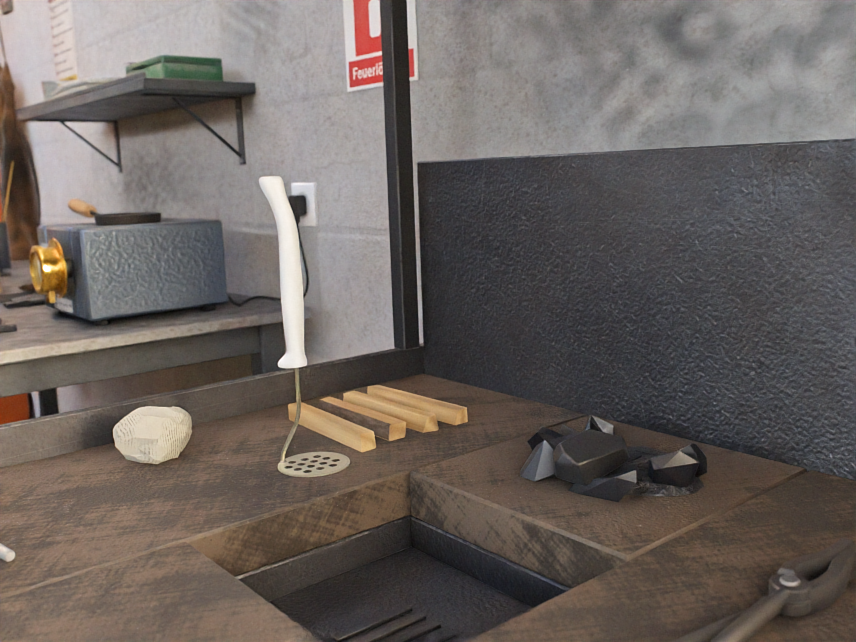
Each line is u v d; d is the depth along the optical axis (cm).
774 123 92.2
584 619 57.7
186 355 151.3
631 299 98.6
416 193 140.8
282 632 57.3
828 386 82.0
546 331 109.7
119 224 154.8
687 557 66.3
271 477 87.3
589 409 105.9
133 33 221.4
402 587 80.9
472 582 81.4
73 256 147.0
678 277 93.3
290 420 107.6
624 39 105.5
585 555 70.1
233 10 179.5
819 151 79.7
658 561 65.8
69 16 255.7
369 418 100.8
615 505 77.0
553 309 108.3
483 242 116.6
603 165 99.1
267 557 78.2
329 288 165.3
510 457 90.9
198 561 68.5
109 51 235.7
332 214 161.0
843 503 75.7
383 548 86.9
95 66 245.5
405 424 98.4
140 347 145.7
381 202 148.6
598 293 102.3
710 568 64.4
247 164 183.8
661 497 78.5
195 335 151.9
